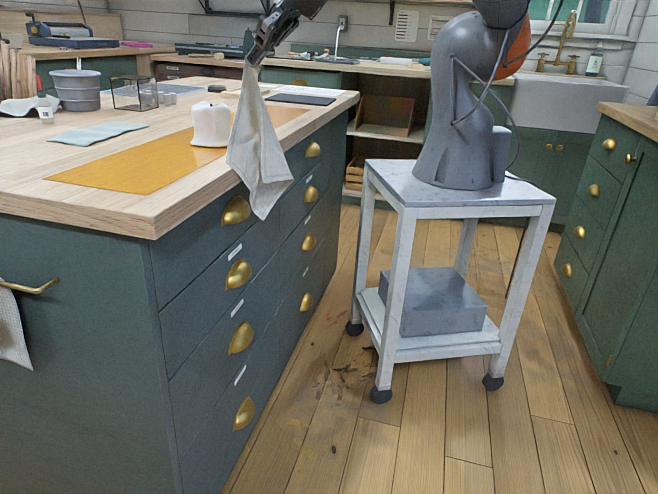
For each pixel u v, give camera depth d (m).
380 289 1.595
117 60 2.714
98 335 0.676
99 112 1.056
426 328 1.403
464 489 1.184
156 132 0.909
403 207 1.131
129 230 0.548
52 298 0.668
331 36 3.125
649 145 1.406
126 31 3.491
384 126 3.017
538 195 1.219
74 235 0.602
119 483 0.840
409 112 2.957
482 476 1.222
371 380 1.532
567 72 2.797
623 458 1.303
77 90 1.021
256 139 0.808
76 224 0.566
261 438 1.292
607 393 1.541
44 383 0.765
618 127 1.673
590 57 2.745
